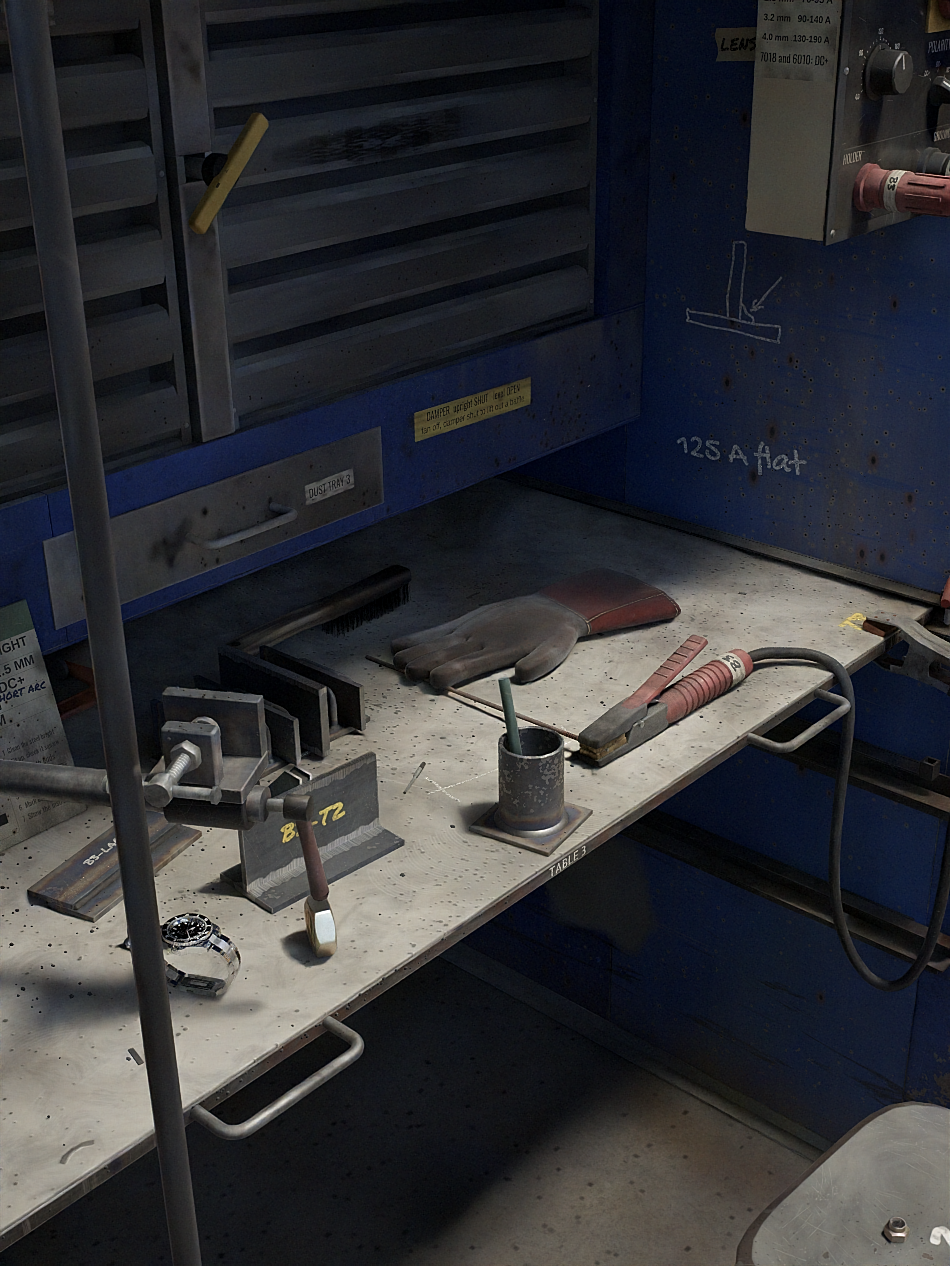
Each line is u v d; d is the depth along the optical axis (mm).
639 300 2007
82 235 1439
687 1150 2331
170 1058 456
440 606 1894
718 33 1828
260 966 1272
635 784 1517
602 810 1475
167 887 1373
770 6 1470
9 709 1425
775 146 1515
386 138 1626
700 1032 2415
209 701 1139
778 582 1942
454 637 1760
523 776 1404
